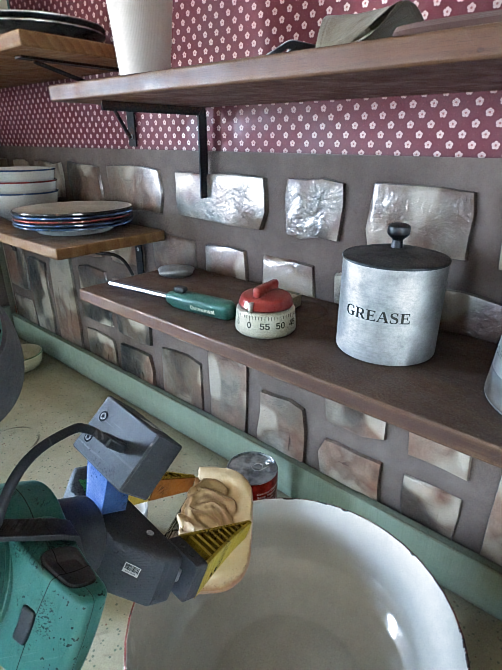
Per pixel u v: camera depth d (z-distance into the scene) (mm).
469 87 442
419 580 535
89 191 1025
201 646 558
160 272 792
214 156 761
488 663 589
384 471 725
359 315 482
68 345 1310
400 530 711
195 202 815
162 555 321
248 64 404
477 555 647
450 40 299
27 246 798
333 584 620
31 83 1046
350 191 620
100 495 329
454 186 532
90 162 1002
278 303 542
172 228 887
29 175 924
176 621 558
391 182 579
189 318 615
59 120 1040
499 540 623
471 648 607
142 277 797
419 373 472
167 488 458
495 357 421
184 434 1043
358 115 585
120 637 618
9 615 254
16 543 257
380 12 418
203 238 838
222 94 521
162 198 876
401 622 553
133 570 318
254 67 401
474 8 472
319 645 572
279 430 848
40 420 1094
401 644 541
